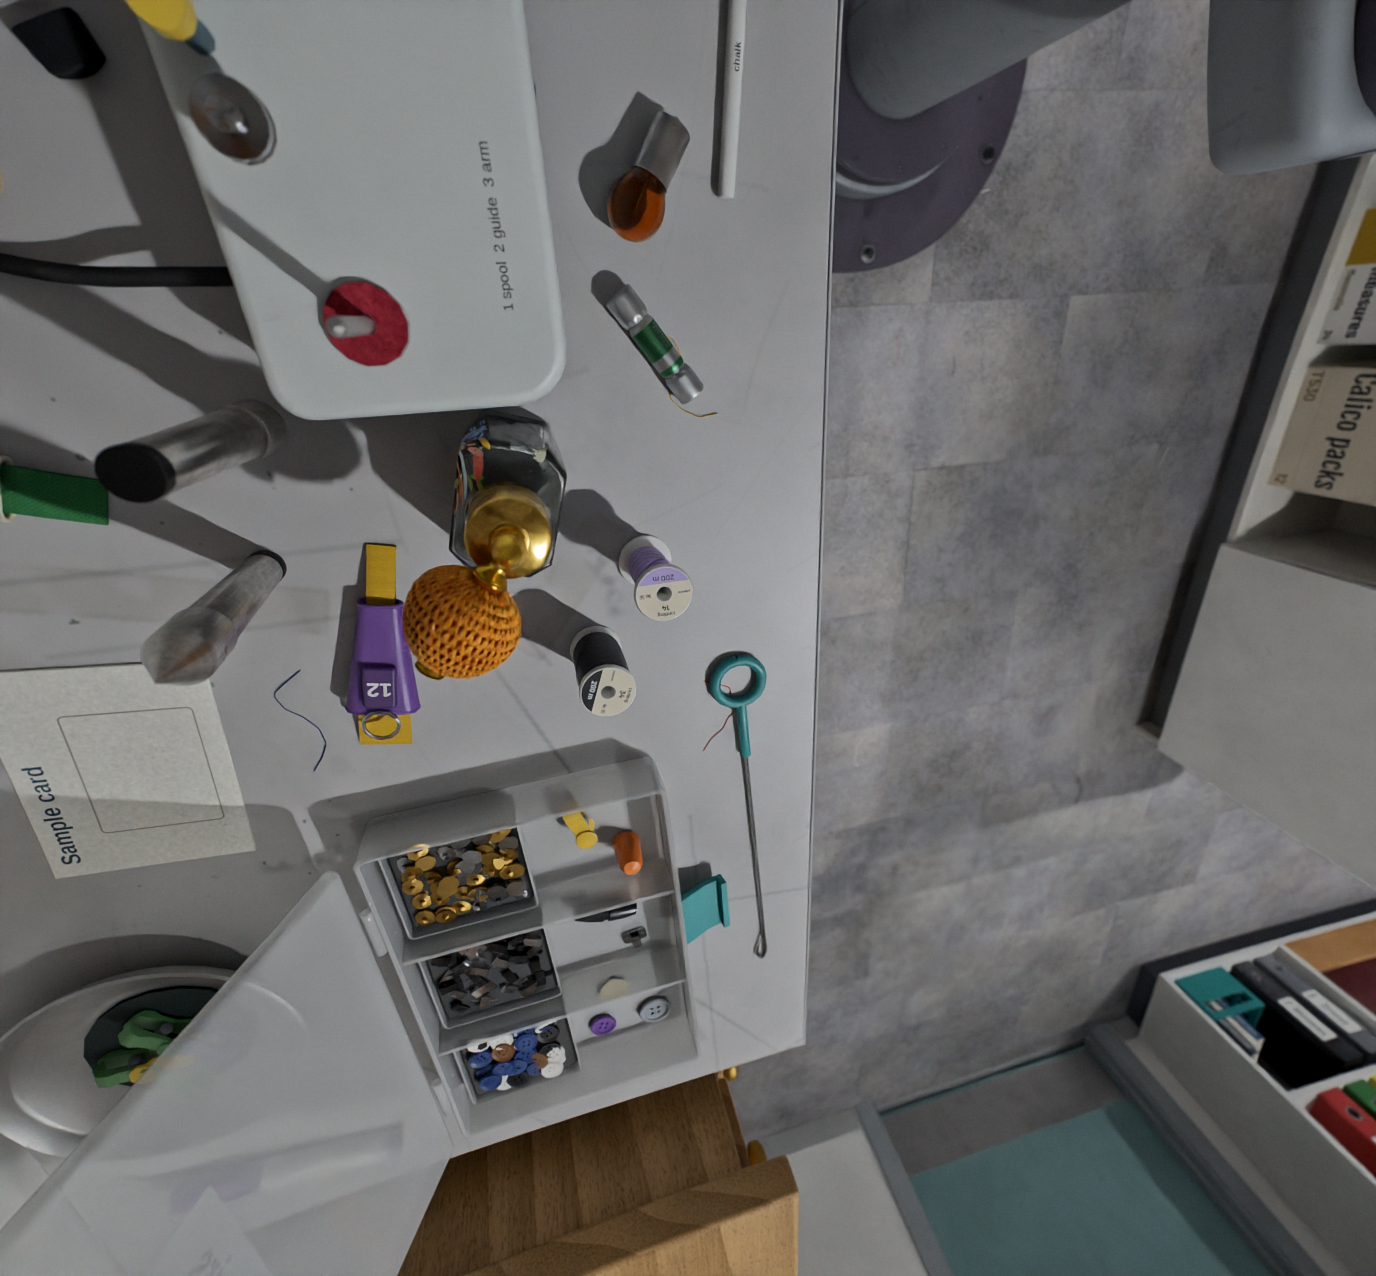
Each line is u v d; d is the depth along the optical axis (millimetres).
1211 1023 2223
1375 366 1327
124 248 244
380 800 361
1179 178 1273
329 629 317
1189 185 1284
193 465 197
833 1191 2127
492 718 359
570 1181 511
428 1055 448
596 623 353
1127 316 1362
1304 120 443
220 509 284
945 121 993
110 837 328
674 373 300
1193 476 1581
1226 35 456
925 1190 2192
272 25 190
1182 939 2466
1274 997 2340
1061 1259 2042
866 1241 2019
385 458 293
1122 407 1449
